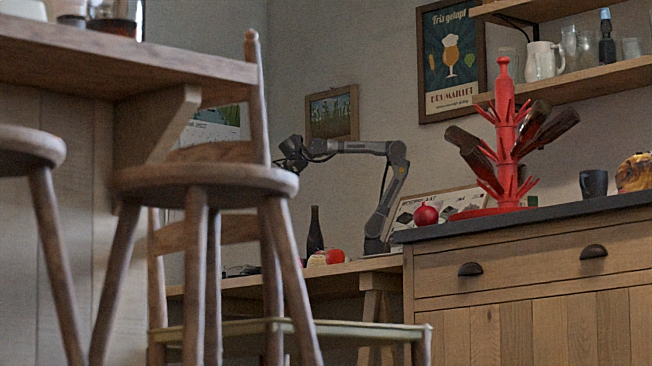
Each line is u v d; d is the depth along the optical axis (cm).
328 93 669.3
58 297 258.3
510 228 514.8
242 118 687.4
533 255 506.3
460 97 619.6
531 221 504.9
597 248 487.4
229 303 632.4
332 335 338.6
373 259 556.0
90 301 332.8
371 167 648.1
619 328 478.2
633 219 481.9
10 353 317.8
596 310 485.5
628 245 481.4
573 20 588.9
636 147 559.4
